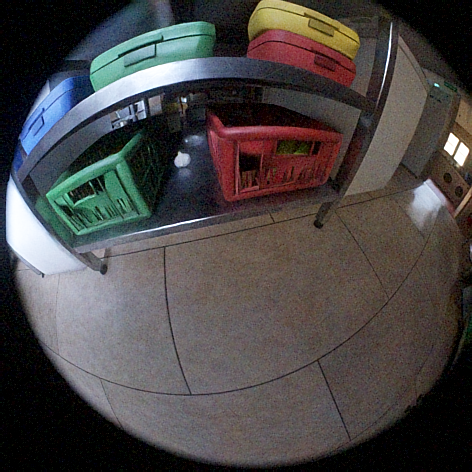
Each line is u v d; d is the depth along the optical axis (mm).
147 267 378
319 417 104
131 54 55
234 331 300
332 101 463
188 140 589
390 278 395
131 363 168
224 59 102
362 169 505
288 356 259
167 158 437
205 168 424
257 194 337
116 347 181
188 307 326
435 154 978
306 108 636
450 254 446
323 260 450
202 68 104
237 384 201
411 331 226
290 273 417
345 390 158
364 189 640
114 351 169
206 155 483
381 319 297
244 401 165
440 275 354
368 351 233
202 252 440
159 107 2805
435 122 616
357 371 195
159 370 186
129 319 258
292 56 127
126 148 172
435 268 392
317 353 259
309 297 369
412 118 316
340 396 147
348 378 186
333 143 297
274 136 238
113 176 179
